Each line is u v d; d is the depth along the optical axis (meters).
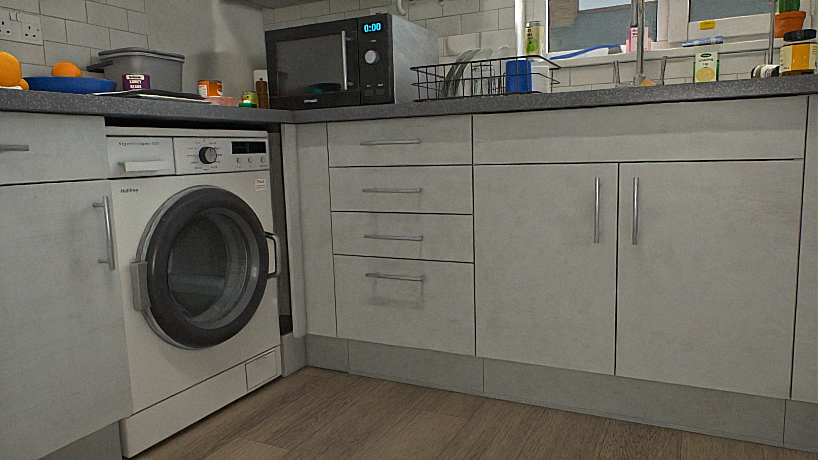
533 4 2.206
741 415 1.485
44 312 1.204
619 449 1.463
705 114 1.373
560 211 1.556
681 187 1.417
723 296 1.408
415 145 1.721
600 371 1.565
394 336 1.842
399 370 1.928
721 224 1.389
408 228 1.768
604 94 1.430
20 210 1.154
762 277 1.366
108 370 1.340
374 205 1.811
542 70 1.815
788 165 1.313
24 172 1.159
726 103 1.351
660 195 1.441
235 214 1.702
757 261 1.366
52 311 1.219
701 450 1.447
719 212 1.388
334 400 1.803
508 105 1.540
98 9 1.890
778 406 1.444
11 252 1.142
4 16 1.629
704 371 1.449
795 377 1.363
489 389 1.791
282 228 2.728
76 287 1.264
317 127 1.867
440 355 1.852
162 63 1.849
